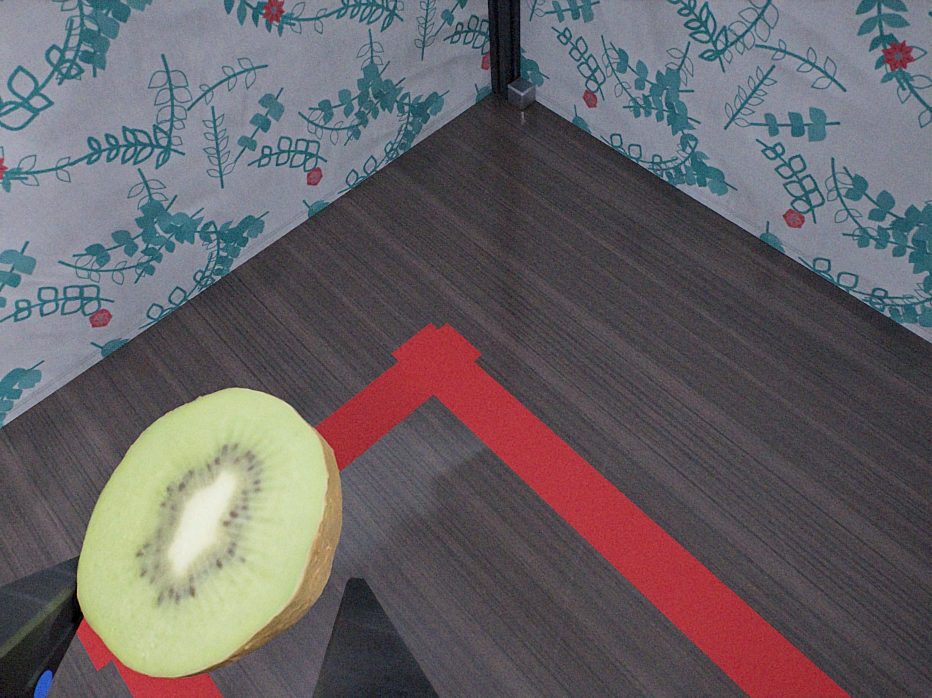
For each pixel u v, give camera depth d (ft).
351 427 1.585
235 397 0.516
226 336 1.747
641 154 1.904
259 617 0.445
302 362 1.688
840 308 1.645
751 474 1.455
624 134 1.906
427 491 1.493
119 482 0.508
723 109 1.606
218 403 0.517
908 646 1.269
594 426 1.539
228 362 1.706
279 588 0.450
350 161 1.909
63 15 1.220
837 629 1.292
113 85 1.350
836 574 1.341
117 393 1.685
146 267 1.662
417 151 2.035
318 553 0.471
